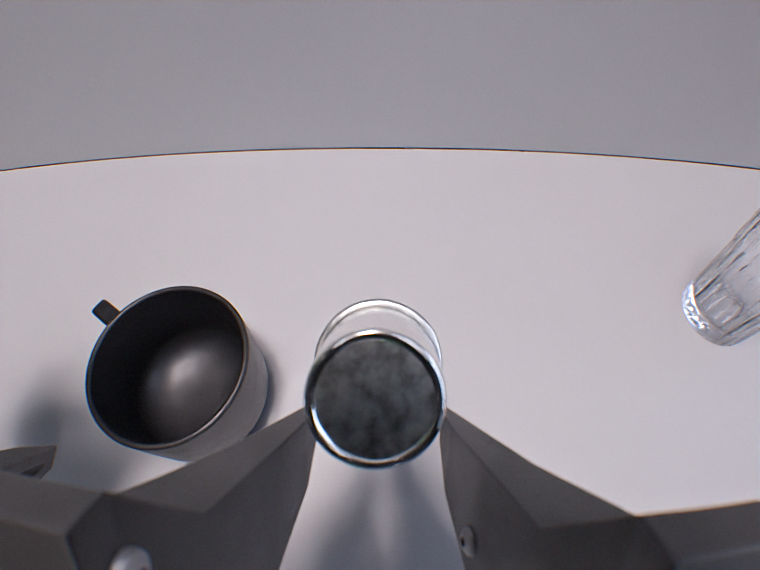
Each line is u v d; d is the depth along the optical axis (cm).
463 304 28.5
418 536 20.9
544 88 31.5
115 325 20.5
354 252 30.9
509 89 31.8
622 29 26.7
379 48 29.0
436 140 36.5
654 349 26.6
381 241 31.5
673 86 30.3
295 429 8.6
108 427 17.5
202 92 31.7
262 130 35.4
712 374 25.5
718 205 34.2
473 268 30.2
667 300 28.7
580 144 36.4
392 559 20.3
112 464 22.5
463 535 7.6
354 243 31.4
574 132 35.2
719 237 32.1
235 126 34.9
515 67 30.1
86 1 24.1
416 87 31.9
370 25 27.4
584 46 28.1
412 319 13.0
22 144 34.6
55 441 23.0
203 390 24.5
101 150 36.3
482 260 30.5
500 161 36.4
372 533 21.0
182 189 34.7
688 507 21.1
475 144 36.8
